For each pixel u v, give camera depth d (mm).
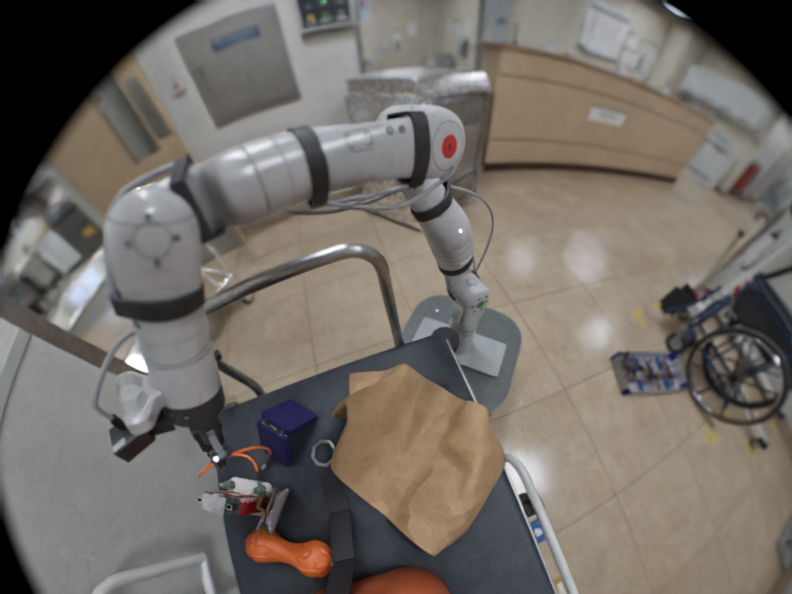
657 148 1968
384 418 406
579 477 997
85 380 255
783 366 587
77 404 231
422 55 3341
